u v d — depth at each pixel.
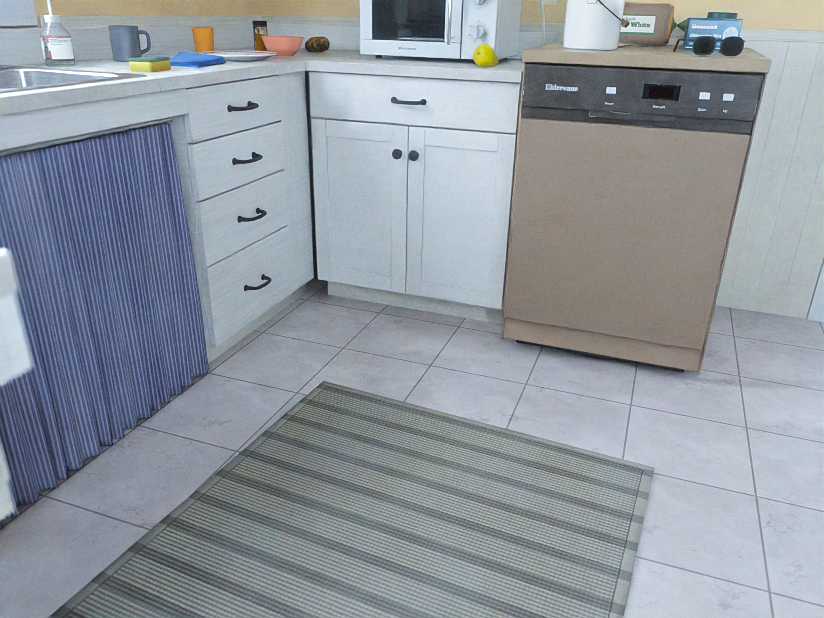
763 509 1.538
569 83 1.802
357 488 1.565
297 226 2.361
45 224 1.402
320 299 2.582
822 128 2.263
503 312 2.165
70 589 1.289
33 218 1.387
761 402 1.963
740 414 1.901
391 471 1.625
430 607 1.259
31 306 1.421
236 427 1.791
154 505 1.508
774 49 2.225
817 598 1.307
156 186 1.707
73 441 1.564
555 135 1.870
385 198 2.304
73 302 1.519
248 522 1.455
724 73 1.671
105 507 1.499
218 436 1.752
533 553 1.389
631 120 1.804
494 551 1.392
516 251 2.040
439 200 2.238
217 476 1.594
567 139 1.863
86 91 1.396
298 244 2.389
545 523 1.471
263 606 1.253
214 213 1.894
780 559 1.398
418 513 1.492
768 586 1.331
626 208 1.878
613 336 2.078
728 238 1.842
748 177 2.398
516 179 1.956
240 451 1.696
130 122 1.539
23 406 1.434
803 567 1.379
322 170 2.339
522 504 1.526
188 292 1.885
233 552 1.375
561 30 2.426
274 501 1.518
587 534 1.443
